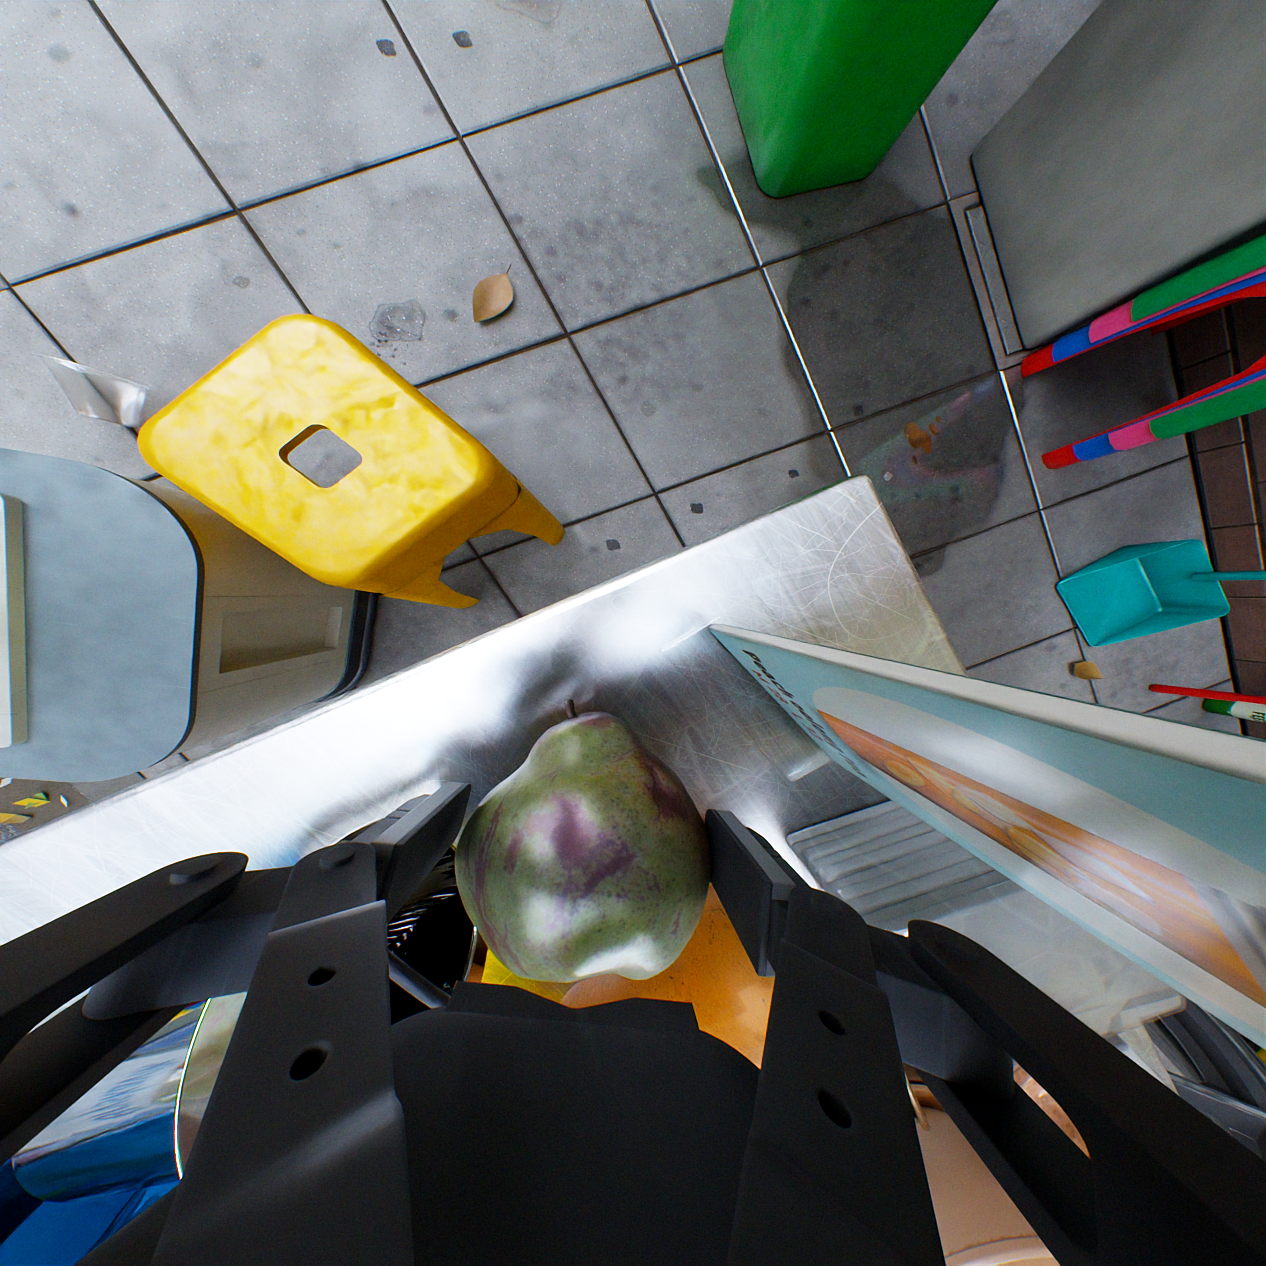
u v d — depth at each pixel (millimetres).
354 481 307
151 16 468
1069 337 596
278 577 426
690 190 561
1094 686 818
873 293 614
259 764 125
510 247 553
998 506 711
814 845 143
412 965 115
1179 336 668
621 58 522
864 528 129
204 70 482
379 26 490
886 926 107
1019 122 527
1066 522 731
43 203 493
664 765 105
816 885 144
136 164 494
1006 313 640
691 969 116
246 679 417
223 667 404
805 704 101
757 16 460
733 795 146
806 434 649
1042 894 72
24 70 466
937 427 669
